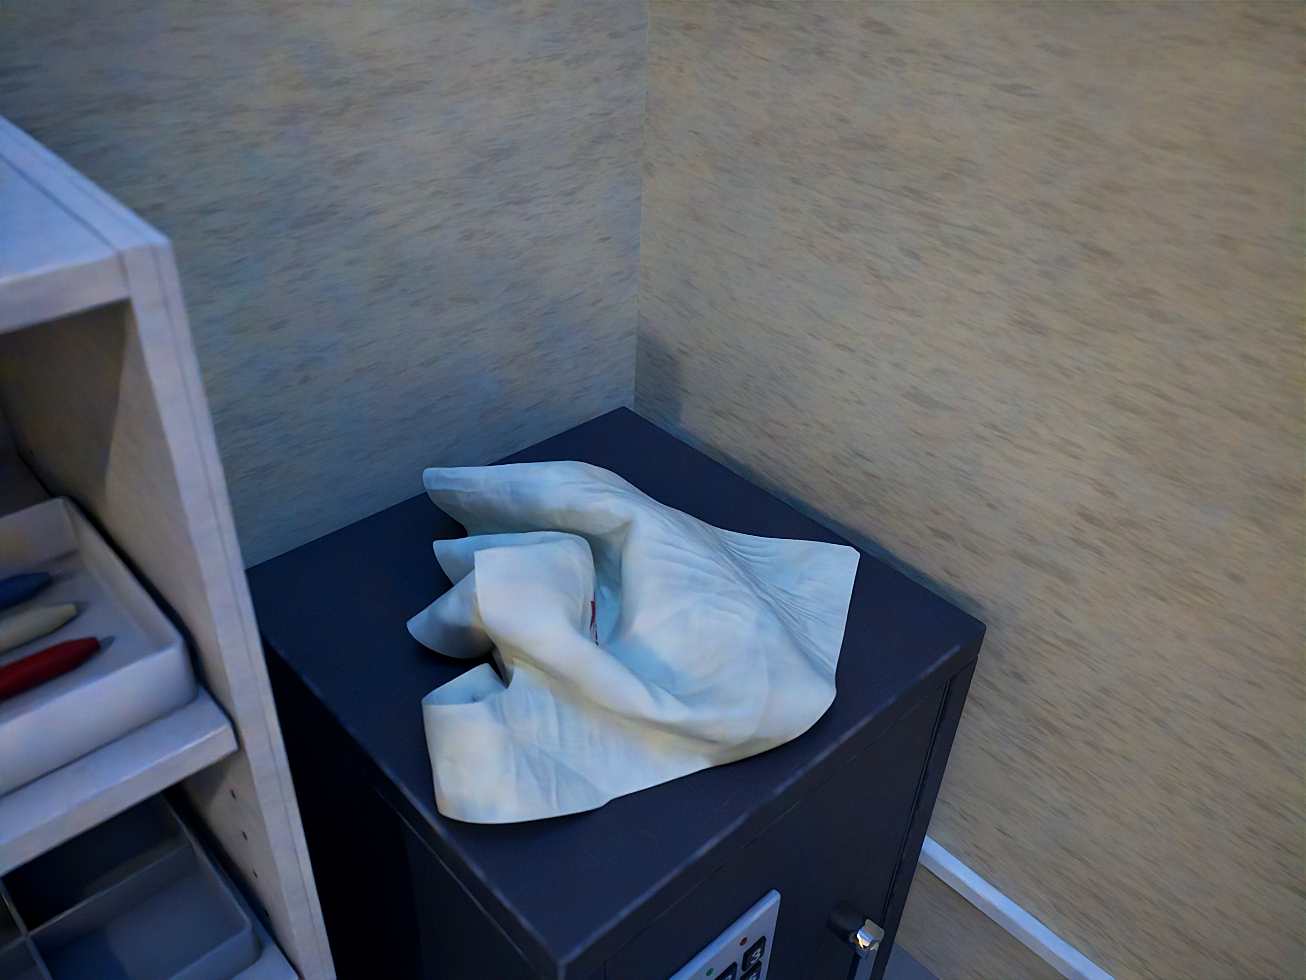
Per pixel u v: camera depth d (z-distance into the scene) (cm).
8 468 61.0
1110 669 75.4
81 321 40.7
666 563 67.4
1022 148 65.9
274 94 67.1
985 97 66.5
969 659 75.1
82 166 61.4
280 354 75.6
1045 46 62.6
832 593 75.9
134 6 59.5
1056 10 61.4
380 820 66.5
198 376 37.6
